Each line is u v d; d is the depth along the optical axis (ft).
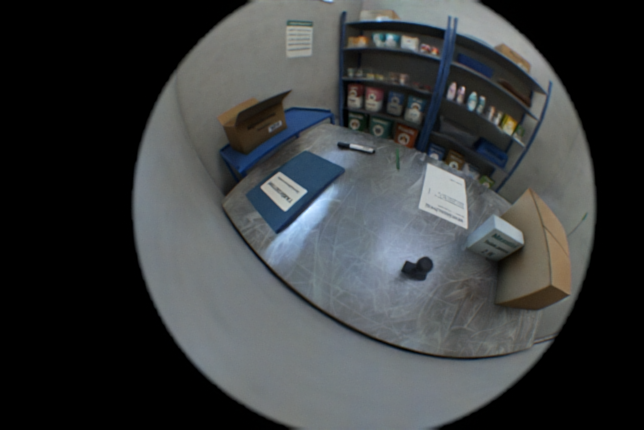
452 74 3.119
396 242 0.917
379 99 4.403
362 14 1.693
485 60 1.823
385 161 1.431
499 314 0.535
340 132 1.780
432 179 1.327
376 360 0.314
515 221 0.756
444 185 1.293
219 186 2.372
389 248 0.890
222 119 1.425
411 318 0.626
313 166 1.255
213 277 0.178
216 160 2.041
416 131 4.728
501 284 0.642
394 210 1.070
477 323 0.541
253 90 1.996
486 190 1.346
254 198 0.992
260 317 0.217
